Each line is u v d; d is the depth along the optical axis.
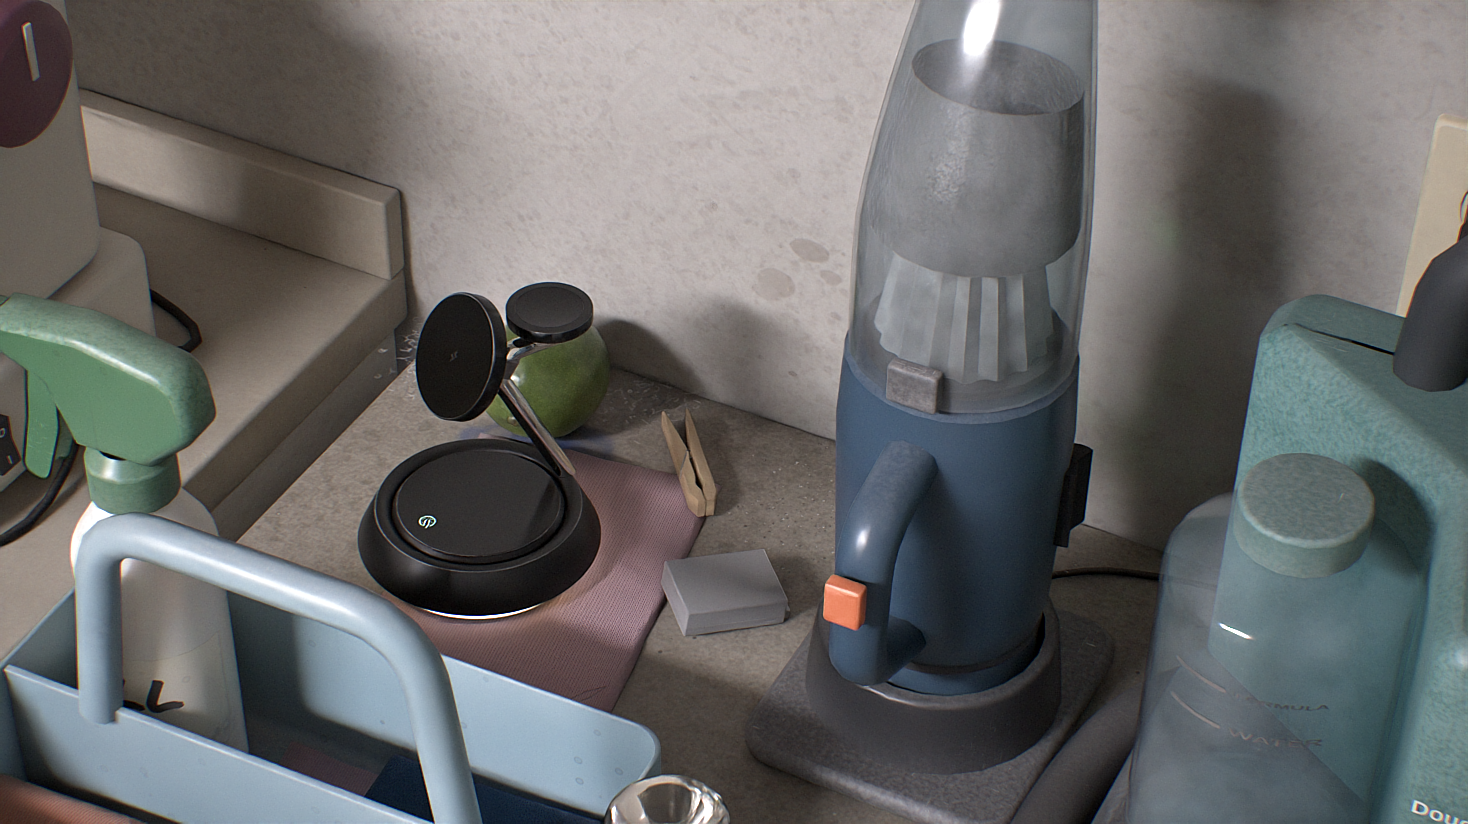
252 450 1.407
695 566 1.316
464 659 1.292
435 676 1.042
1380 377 1.056
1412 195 1.186
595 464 1.400
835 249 1.352
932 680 1.208
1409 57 1.149
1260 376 1.090
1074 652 1.285
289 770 1.124
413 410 1.434
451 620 1.312
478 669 1.169
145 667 1.153
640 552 1.350
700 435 1.422
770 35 1.296
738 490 1.390
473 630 1.307
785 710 1.253
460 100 1.411
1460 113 1.153
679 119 1.351
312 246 1.497
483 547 1.305
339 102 1.451
